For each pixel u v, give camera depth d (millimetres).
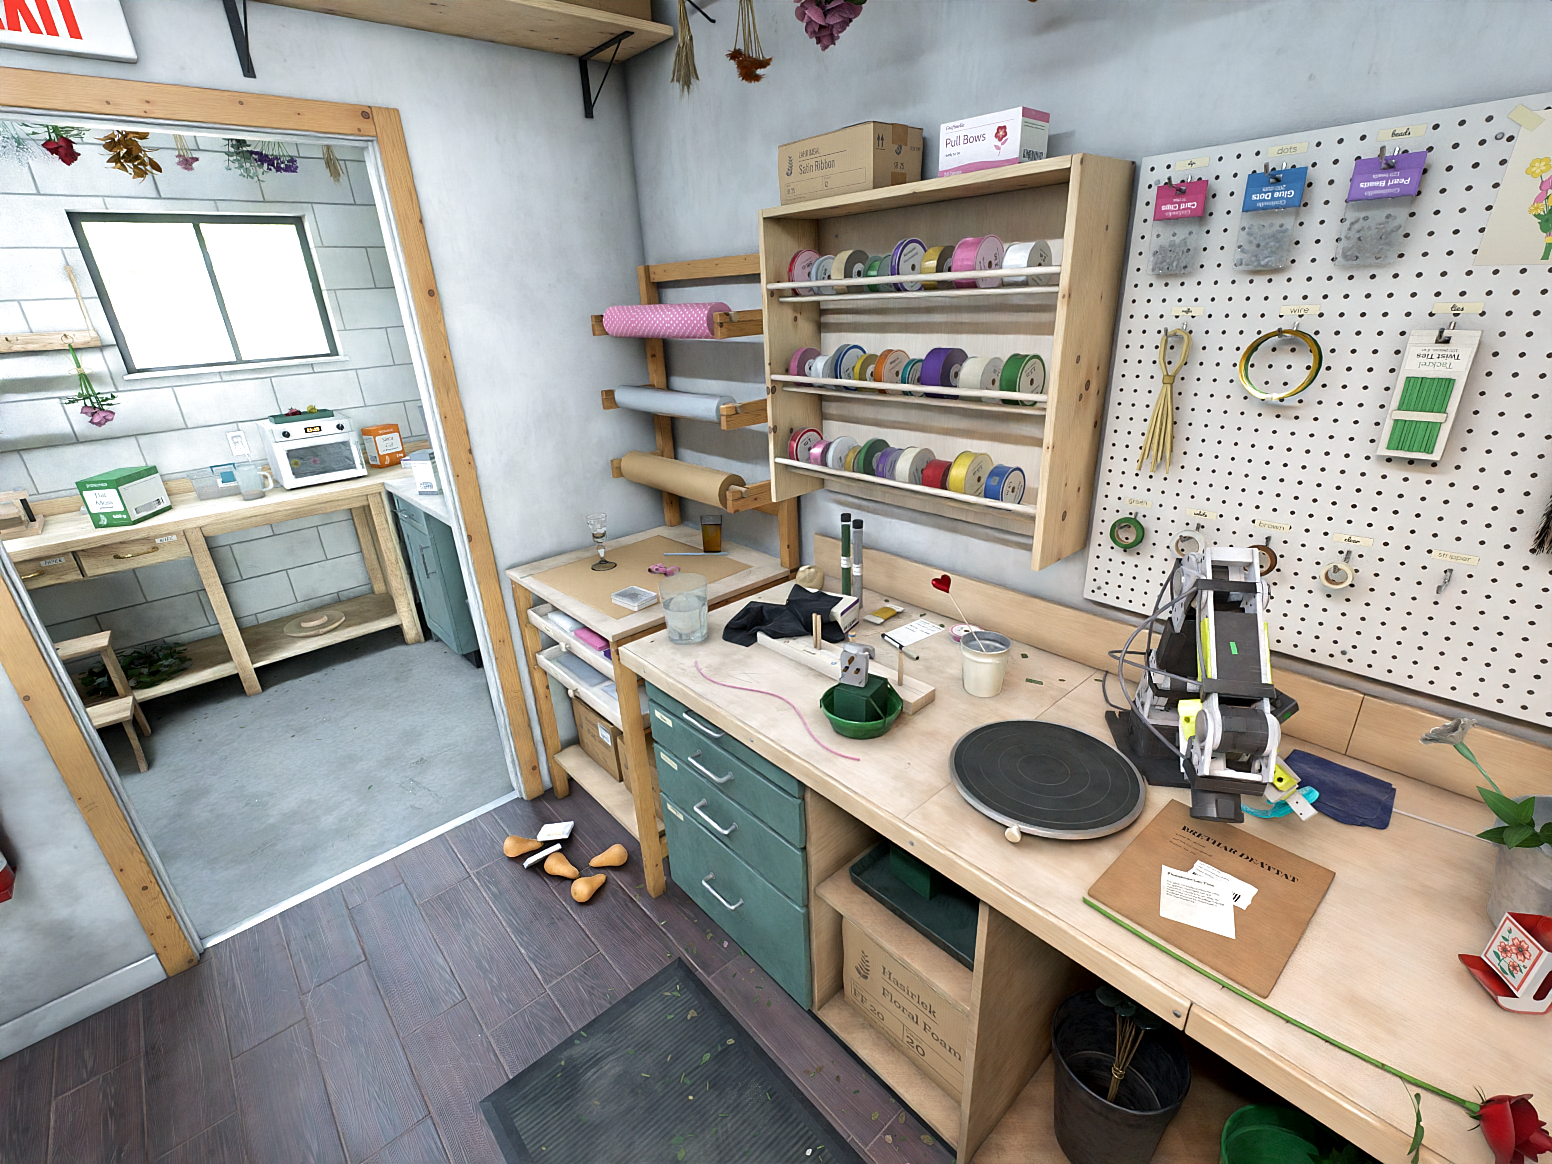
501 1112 1600
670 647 1717
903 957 1353
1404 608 1092
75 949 1827
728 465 2345
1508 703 1034
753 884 1674
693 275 2125
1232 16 1069
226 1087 1686
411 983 1922
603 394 2309
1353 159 989
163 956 1950
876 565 1931
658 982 1884
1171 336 1173
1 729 1626
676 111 2038
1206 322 1178
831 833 1510
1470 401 972
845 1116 1561
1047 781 1132
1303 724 1254
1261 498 1193
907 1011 1501
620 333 2165
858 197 1425
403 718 3169
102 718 2807
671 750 1799
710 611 2005
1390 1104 714
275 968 1987
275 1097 1659
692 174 2065
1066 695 1437
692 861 1904
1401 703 1148
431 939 2052
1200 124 1136
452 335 2035
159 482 3163
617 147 2205
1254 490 1197
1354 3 970
